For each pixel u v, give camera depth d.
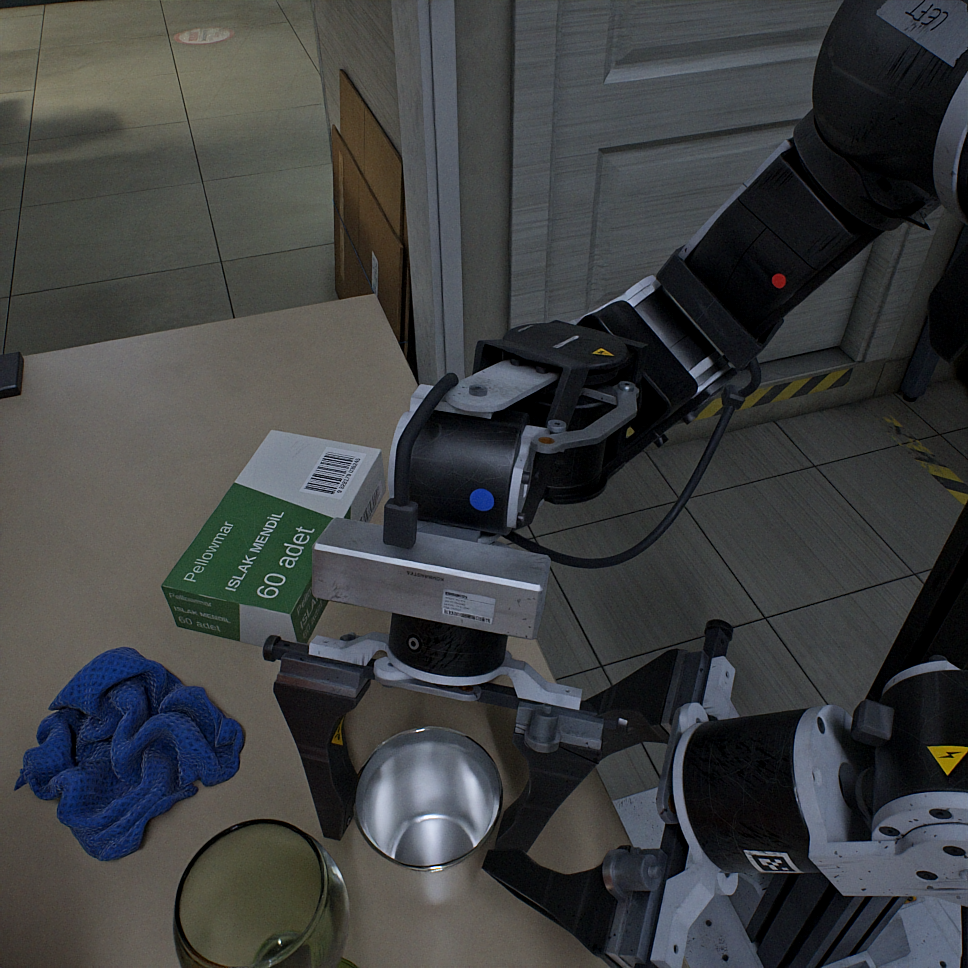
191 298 2.494
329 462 0.673
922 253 1.843
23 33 4.369
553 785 0.408
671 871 0.328
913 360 2.046
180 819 0.512
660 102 1.503
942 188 0.370
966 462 1.943
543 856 0.493
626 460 0.494
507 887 0.386
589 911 0.327
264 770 0.534
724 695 0.376
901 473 1.919
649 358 0.484
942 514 1.825
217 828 0.507
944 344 0.373
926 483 1.895
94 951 0.459
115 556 0.665
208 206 2.928
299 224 2.820
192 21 4.482
